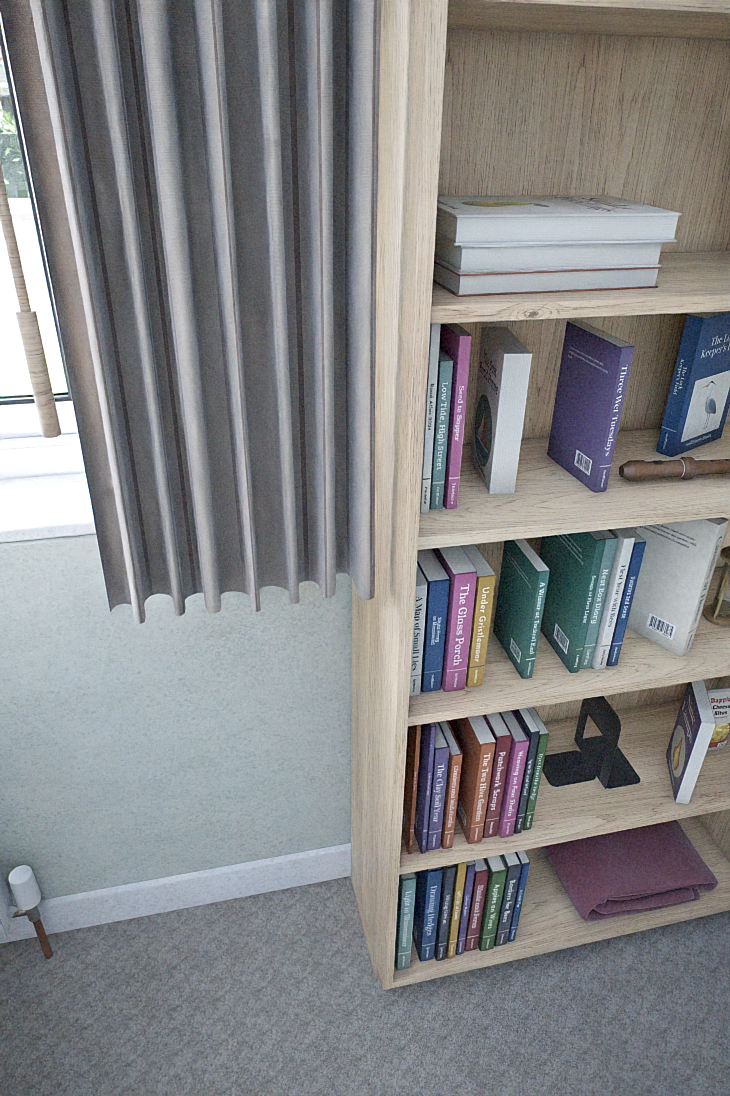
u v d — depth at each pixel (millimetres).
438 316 765
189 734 1358
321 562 931
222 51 634
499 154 947
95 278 736
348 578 1264
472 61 887
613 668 1142
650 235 816
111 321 776
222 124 660
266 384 835
